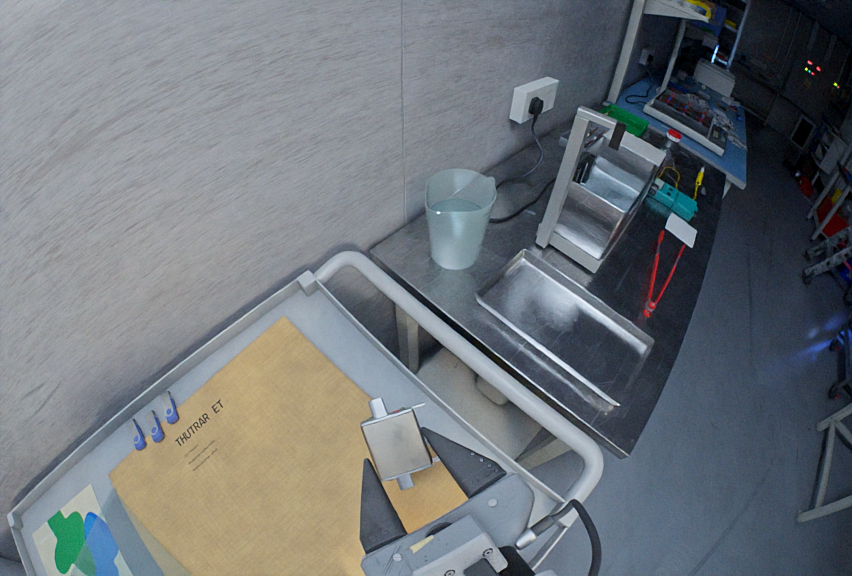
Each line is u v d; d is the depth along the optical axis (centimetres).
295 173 46.9
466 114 68.9
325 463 36.3
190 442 35.4
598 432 47.0
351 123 49.2
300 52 36.1
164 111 27.7
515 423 104.2
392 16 41.8
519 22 62.1
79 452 28.7
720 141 107.4
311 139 45.6
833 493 71.9
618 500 100.7
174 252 37.8
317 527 31.1
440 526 13.6
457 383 113.1
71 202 23.3
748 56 371.9
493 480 20.9
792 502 80.0
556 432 37.7
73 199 23.4
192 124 31.2
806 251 188.2
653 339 54.8
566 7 70.4
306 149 46.0
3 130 12.9
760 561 66.4
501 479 21.0
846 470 76.8
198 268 42.1
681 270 69.1
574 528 95.4
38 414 25.3
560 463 112.1
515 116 80.8
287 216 50.2
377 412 26.9
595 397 50.8
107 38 18.1
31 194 18.6
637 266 69.3
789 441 102.0
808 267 169.5
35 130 16.3
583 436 36.6
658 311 61.7
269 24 30.8
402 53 47.8
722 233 200.5
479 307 61.7
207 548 26.8
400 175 65.1
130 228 31.1
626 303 62.9
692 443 111.9
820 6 157.1
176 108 28.7
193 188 35.7
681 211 81.1
